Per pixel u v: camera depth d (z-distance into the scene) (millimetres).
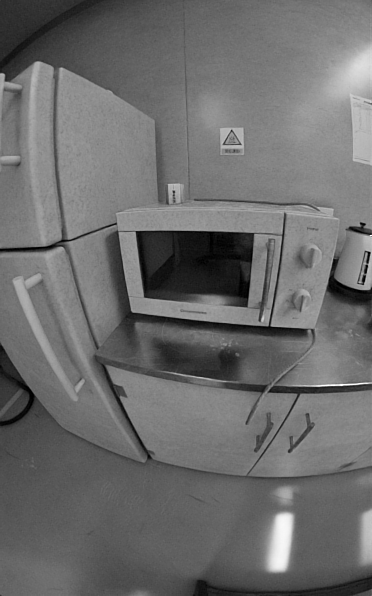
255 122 621
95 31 484
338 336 410
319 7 256
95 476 663
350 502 416
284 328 460
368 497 393
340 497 463
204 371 359
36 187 265
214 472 661
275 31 402
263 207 409
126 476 692
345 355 353
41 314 389
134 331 470
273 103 570
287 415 387
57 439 809
